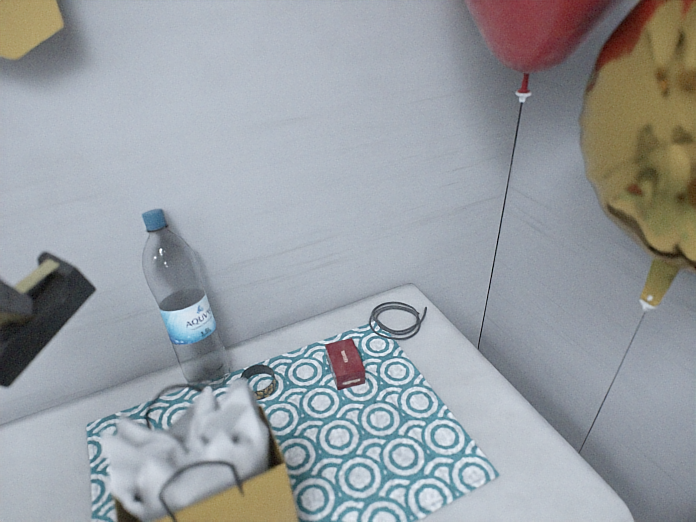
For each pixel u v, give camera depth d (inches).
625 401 38.43
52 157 25.97
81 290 21.92
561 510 26.12
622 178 21.23
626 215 22.33
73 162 26.61
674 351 32.97
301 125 31.73
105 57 24.61
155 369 37.06
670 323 32.67
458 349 36.57
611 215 23.55
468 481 27.67
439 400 32.54
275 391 33.75
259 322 39.33
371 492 27.39
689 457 34.08
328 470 28.64
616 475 41.67
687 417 33.38
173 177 29.71
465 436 30.15
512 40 25.04
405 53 32.30
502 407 32.01
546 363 46.46
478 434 30.40
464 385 33.70
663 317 33.06
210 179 30.88
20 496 27.87
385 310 40.59
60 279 22.35
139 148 27.85
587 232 37.25
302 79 30.08
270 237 35.37
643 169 19.88
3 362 19.38
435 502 26.73
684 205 18.82
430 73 34.02
